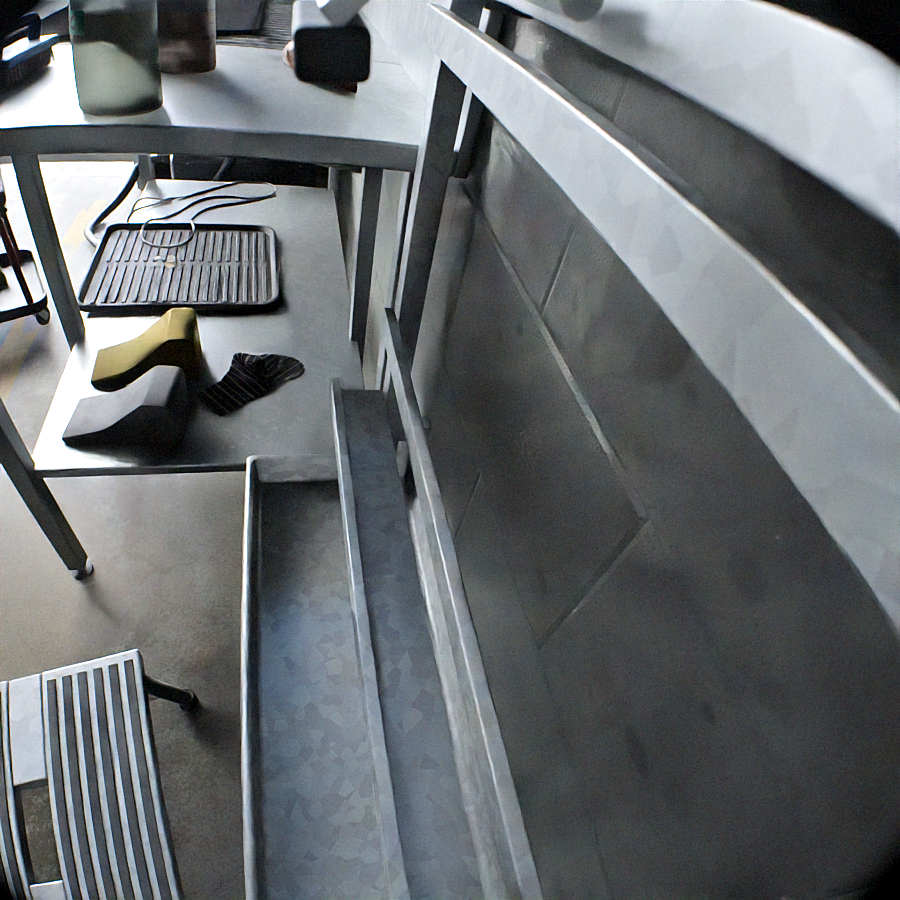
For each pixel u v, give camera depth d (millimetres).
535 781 464
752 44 91
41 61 555
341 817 538
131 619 988
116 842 527
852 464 101
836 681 191
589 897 369
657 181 156
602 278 344
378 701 432
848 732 184
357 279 1055
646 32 122
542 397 432
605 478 348
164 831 549
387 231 1072
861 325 179
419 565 763
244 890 742
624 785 331
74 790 550
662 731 296
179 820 787
